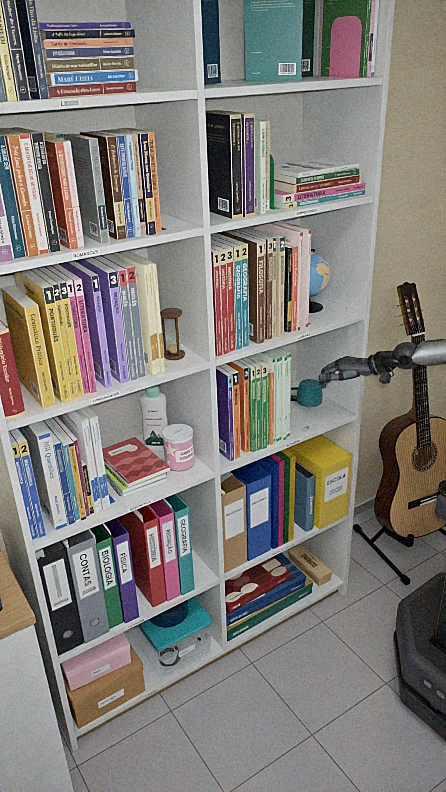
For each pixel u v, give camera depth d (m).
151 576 1.847
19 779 1.579
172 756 1.899
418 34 2.024
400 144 2.160
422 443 2.431
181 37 1.340
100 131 1.409
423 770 1.840
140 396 1.847
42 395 1.442
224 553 1.980
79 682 1.877
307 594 2.344
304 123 1.882
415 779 1.818
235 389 1.757
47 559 1.612
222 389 1.766
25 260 1.285
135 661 1.962
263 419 1.855
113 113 1.573
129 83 1.287
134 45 1.510
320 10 1.675
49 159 1.297
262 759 1.883
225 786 1.817
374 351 2.498
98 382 1.559
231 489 1.998
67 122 1.522
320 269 1.854
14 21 1.126
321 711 2.013
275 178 1.675
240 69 1.714
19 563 1.725
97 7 1.462
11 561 1.859
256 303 1.681
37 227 1.298
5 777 1.549
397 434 2.397
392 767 1.851
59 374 1.438
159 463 1.781
